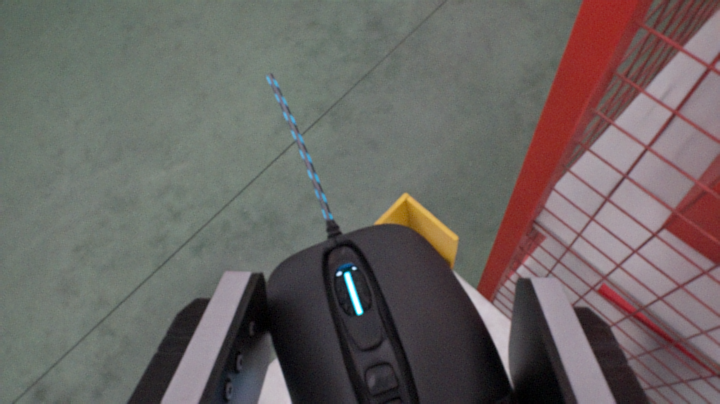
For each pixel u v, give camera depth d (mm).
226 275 108
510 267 848
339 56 1521
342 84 1490
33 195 1474
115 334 1324
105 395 1279
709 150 679
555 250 1192
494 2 1527
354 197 1378
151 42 1602
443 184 1365
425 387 96
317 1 1590
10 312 1370
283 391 343
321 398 99
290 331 110
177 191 1434
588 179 682
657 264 640
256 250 1358
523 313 104
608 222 662
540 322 95
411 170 1386
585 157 692
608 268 644
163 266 1369
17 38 1658
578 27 361
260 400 343
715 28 733
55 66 1609
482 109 1422
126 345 1313
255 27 1582
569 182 684
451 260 360
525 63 1454
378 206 1364
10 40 1658
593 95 404
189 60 1567
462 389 97
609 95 1399
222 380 86
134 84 1559
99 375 1296
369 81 1484
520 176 573
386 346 101
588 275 1167
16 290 1388
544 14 1498
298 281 115
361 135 1433
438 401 95
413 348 100
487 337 107
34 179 1490
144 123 1513
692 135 687
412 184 1374
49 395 1292
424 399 95
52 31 1653
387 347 101
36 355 1327
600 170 685
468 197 1347
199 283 1345
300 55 1535
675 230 638
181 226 1400
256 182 1419
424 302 106
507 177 1354
